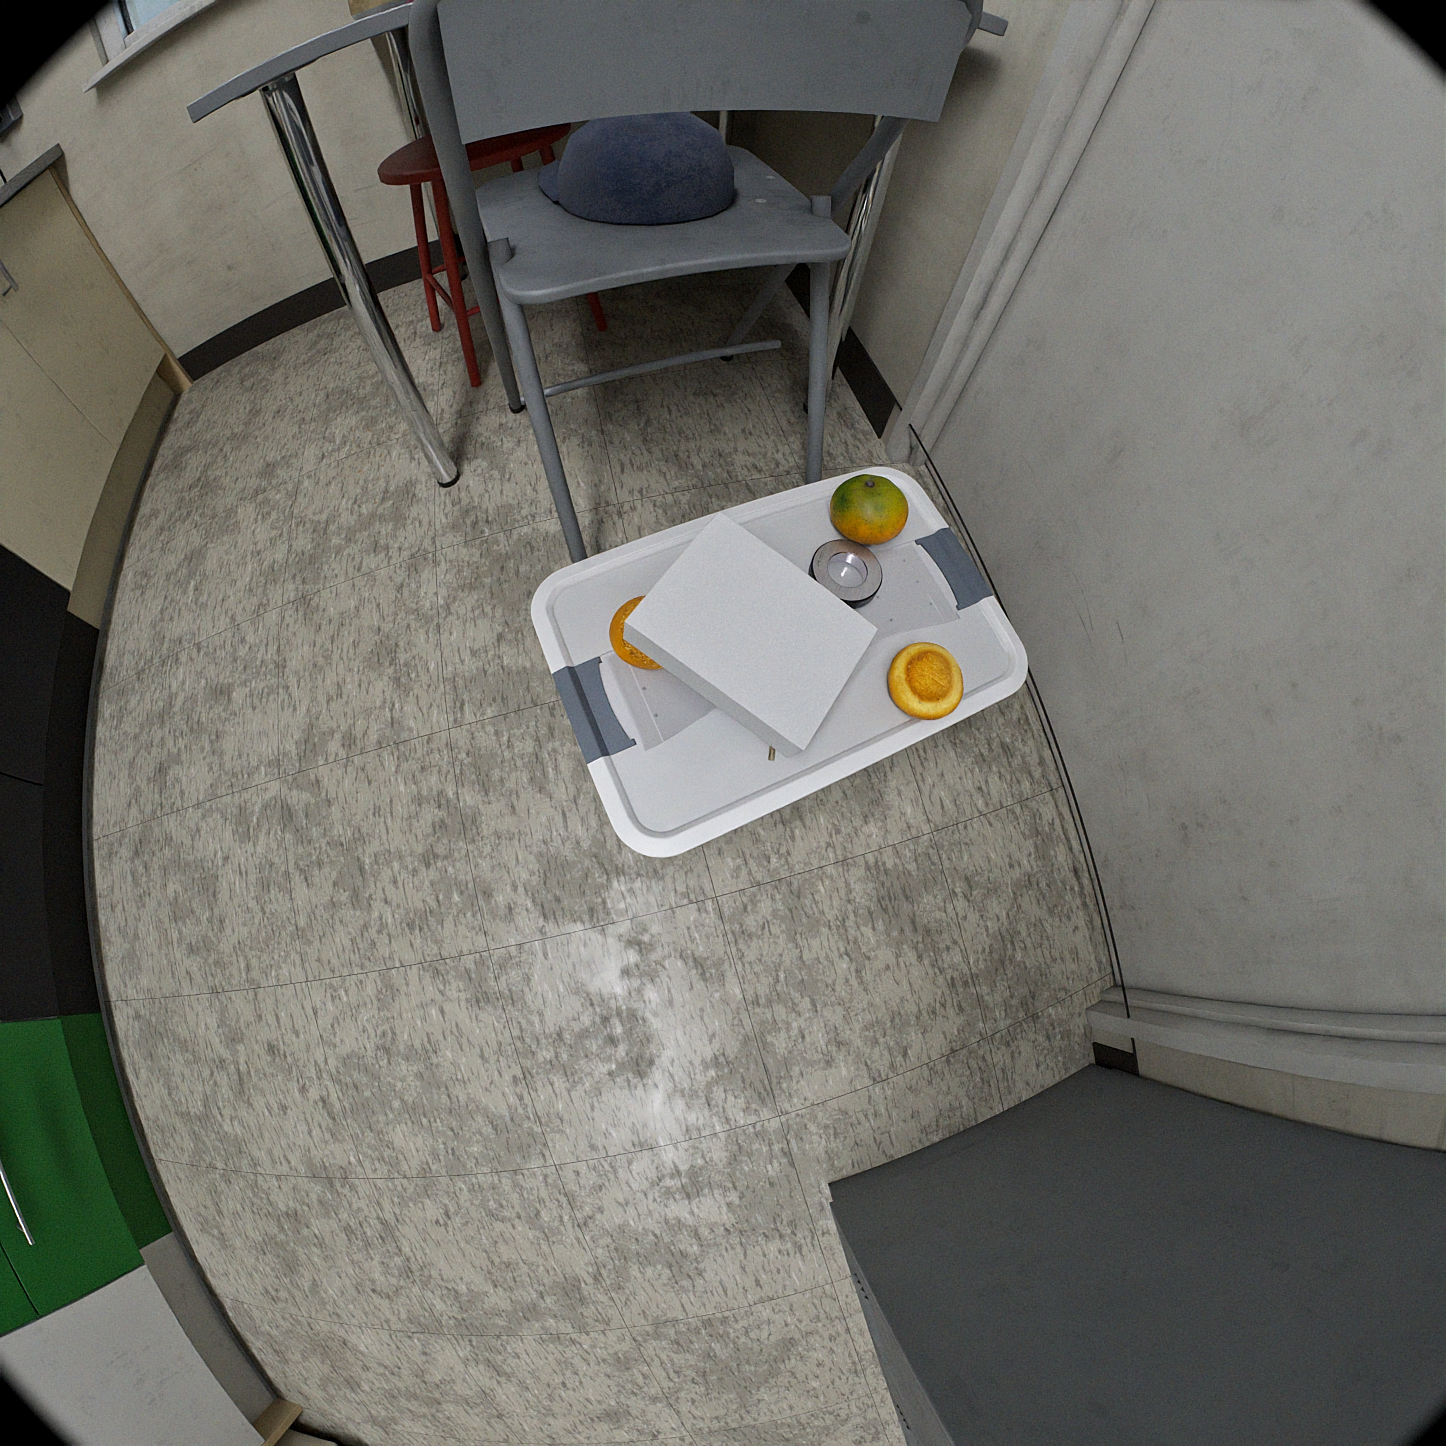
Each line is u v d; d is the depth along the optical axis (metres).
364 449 0.839
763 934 0.695
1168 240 0.306
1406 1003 0.239
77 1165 0.284
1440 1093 0.152
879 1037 0.671
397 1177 0.556
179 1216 0.443
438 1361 0.459
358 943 0.640
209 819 0.652
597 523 0.825
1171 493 0.454
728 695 0.457
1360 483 0.243
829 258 0.426
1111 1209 0.358
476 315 0.952
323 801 0.683
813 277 0.506
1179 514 0.454
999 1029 0.683
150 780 0.650
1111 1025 0.635
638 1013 0.657
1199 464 0.406
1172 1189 0.338
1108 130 0.274
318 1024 0.602
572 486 0.840
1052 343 0.527
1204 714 0.491
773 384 0.935
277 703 0.710
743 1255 0.575
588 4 0.124
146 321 0.626
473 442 0.854
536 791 0.716
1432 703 0.223
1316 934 0.360
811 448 0.708
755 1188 0.605
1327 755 0.341
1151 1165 0.390
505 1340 0.493
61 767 0.560
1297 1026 0.354
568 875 0.693
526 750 0.729
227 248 0.623
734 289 1.017
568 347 0.931
